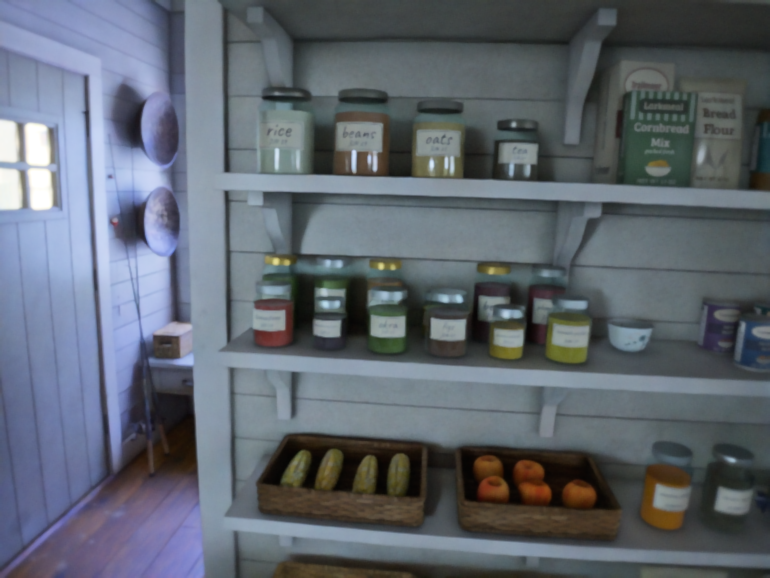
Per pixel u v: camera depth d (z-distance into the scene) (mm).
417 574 1390
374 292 1040
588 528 1044
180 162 3334
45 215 2225
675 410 1248
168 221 3188
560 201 1167
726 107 1022
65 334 2407
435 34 1122
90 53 2464
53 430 2343
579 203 1012
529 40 1137
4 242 2018
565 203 1122
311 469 1282
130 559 2162
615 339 1111
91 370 2614
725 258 1178
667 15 930
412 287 1260
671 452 1075
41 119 2164
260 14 976
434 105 1007
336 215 1248
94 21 2474
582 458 1261
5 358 2047
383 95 1042
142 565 2131
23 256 2123
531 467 1198
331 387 1323
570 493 1098
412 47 1168
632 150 949
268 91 1033
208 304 1296
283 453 1296
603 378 968
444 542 1056
